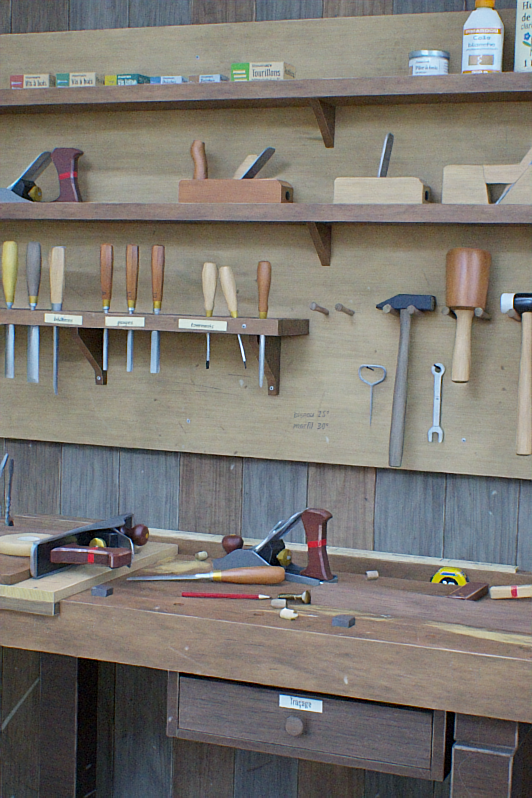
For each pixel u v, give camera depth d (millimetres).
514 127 2483
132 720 2911
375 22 2568
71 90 2678
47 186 2859
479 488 2592
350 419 2639
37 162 2773
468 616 2076
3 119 2889
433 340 2566
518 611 2069
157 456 2847
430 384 2574
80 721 2757
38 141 2860
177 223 2741
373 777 2711
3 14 2918
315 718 2069
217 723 2132
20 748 3024
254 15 2703
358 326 2620
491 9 2420
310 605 2179
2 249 2911
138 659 2121
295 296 2665
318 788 2758
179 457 2830
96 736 2825
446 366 2560
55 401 2886
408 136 2559
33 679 2999
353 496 2689
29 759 3016
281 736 2092
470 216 2395
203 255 2734
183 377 2768
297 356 2672
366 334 2615
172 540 2740
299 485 2731
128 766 2922
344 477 2693
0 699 3036
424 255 2562
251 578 2311
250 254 2695
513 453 2522
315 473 2716
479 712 1919
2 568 2222
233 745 2124
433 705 1944
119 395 2827
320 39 2612
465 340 2469
